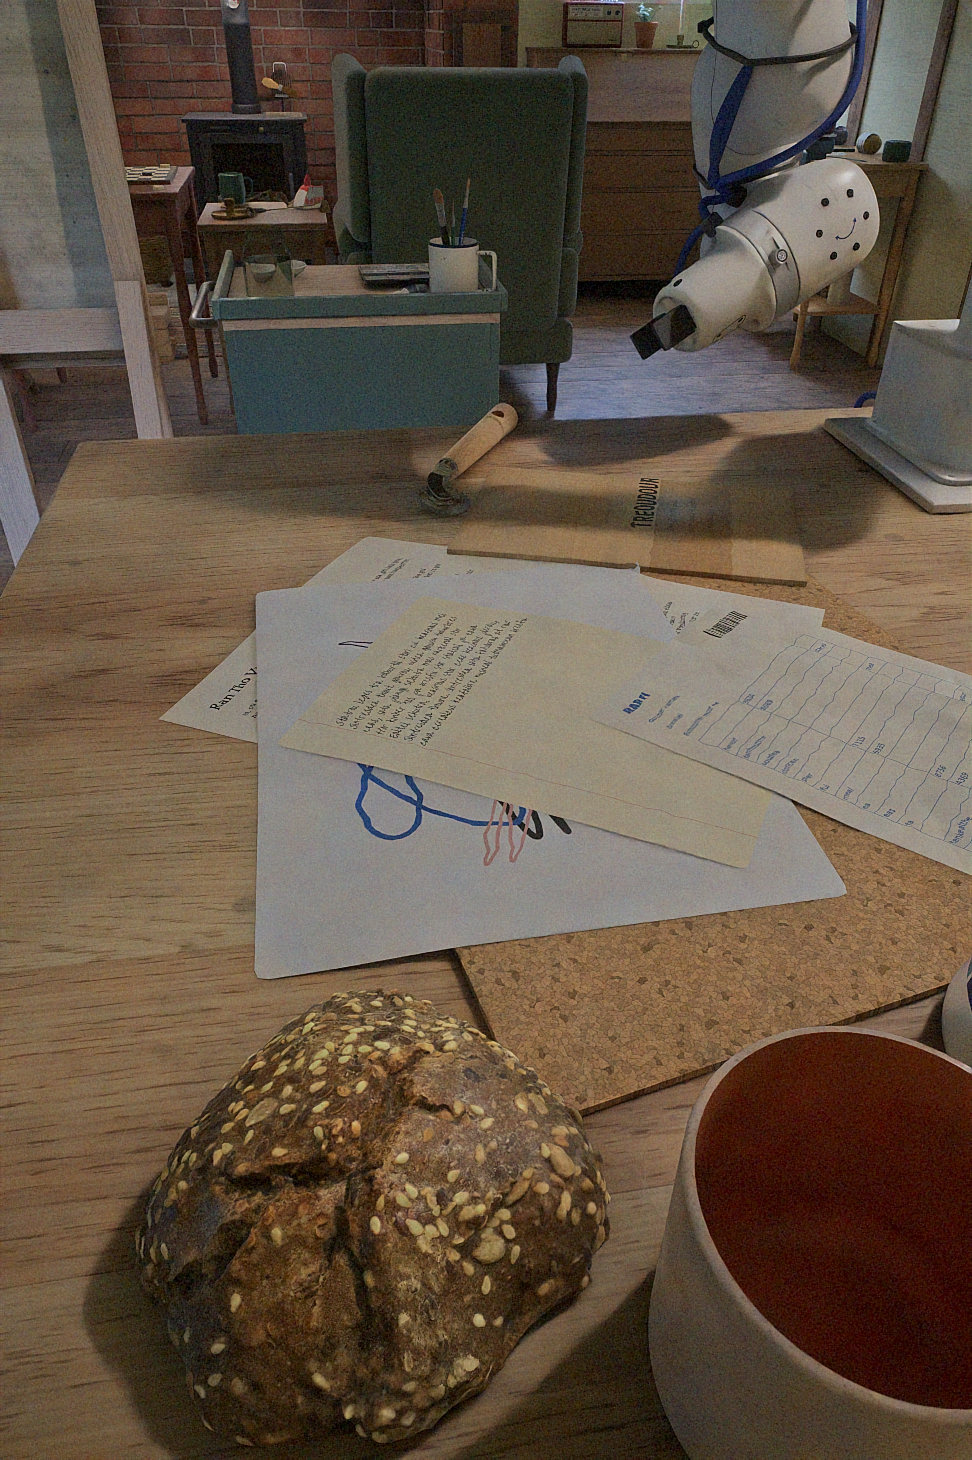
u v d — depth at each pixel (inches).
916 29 141.65
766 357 161.91
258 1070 10.59
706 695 18.52
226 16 187.53
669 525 24.60
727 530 24.42
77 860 15.07
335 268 73.60
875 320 158.14
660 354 162.63
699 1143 8.79
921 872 14.87
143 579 22.58
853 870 14.89
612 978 13.16
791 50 24.41
